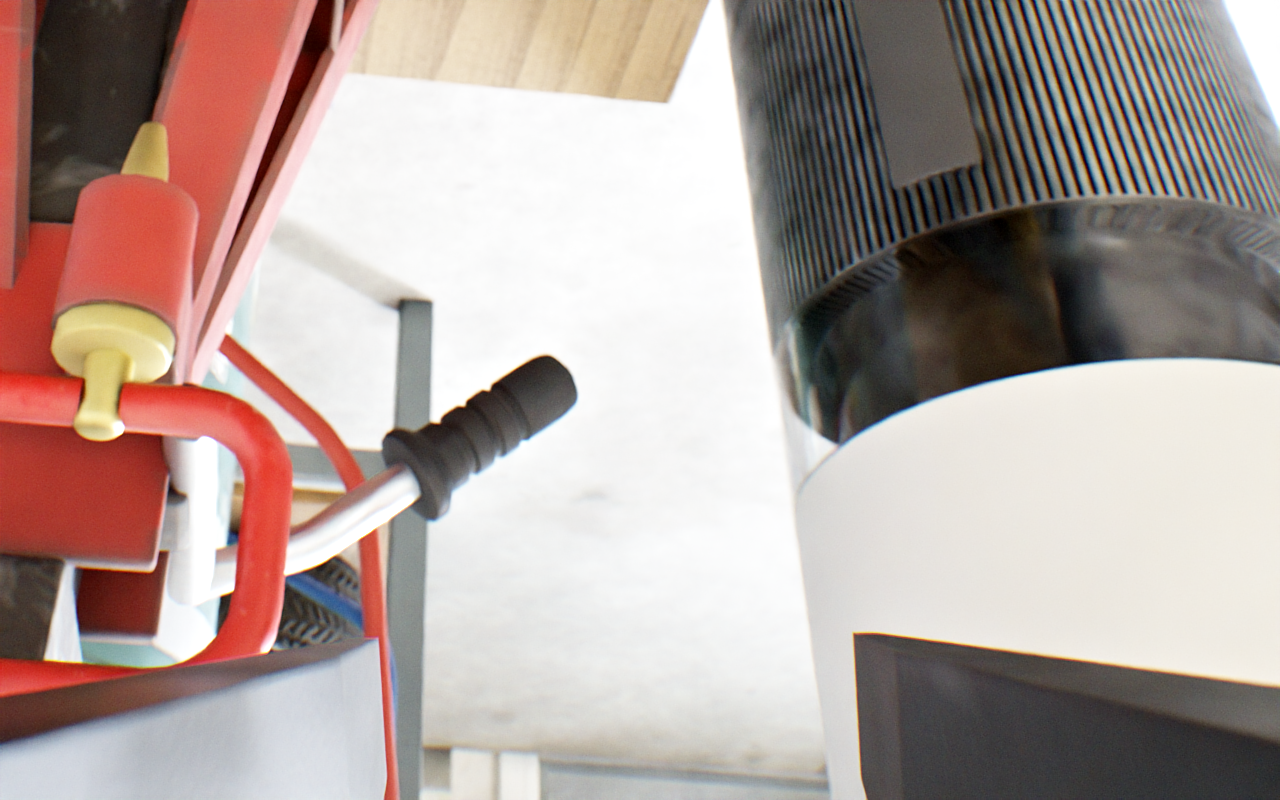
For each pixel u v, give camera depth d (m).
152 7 0.426
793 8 0.731
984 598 0.514
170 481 0.334
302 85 0.514
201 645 0.939
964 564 0.525
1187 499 0.503
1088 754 0.064
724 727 3.207
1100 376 0.538
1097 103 0.614
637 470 2.327
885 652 0.091
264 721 0.079
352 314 2.017
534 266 1.914
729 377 2.103
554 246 1.878
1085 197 0.585
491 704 3.155
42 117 0.397
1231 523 0.496
